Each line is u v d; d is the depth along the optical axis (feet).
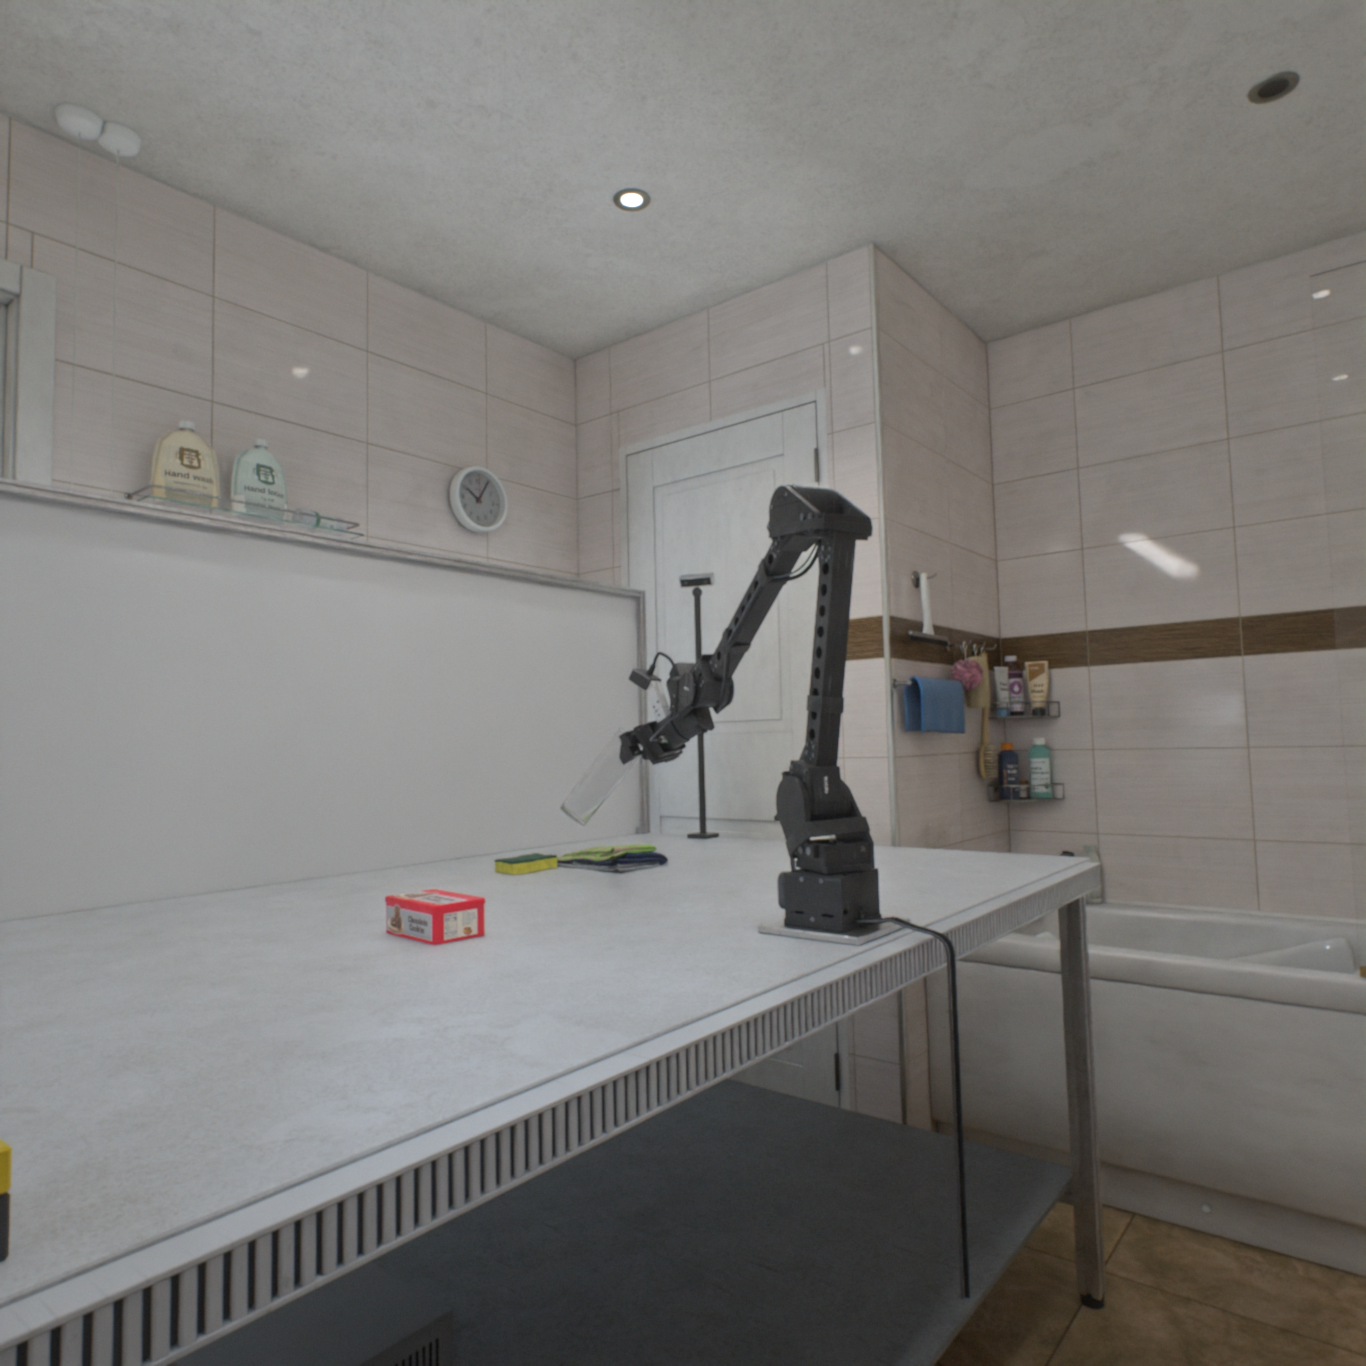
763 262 8.094
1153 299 8.835
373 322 8.089
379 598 6.280
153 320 6.650
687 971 3.213
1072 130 6.420
